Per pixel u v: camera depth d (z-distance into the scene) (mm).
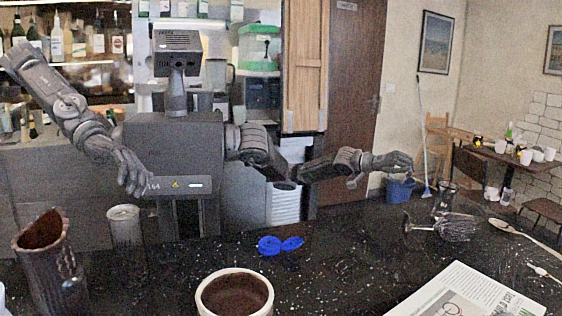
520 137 2420
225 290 495
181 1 1791
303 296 518
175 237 1059
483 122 2943
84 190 1483
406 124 3055
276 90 1940
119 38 1724
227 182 1795
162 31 698
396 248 670
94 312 413
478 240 697
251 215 1928
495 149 2259
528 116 2444
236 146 813
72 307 351
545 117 2286
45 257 316
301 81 1670
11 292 432
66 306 344
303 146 1919
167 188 812
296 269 591
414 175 3240
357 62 2548
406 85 2902
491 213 841
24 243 339
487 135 2910
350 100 2637
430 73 2953
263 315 408
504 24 2542
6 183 1301
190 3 1961
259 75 1800
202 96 932
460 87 3175
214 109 1848
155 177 788
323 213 2763
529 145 2464
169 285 521
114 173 1524
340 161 882
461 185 3276
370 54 2573
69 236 356
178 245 644
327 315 476
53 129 1603
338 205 2932
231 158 830
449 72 3089
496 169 2834
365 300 510
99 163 762
